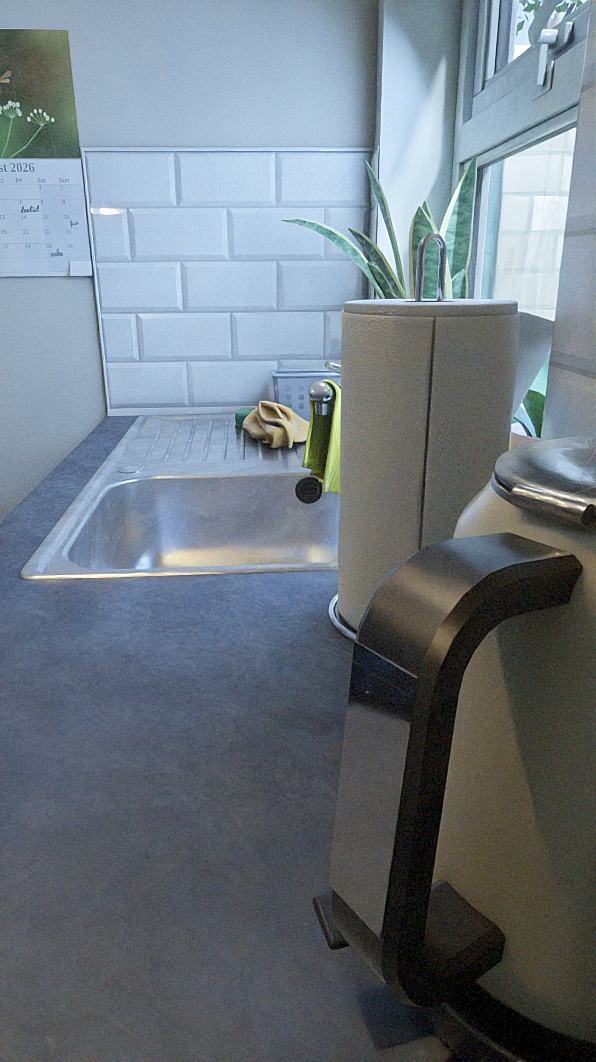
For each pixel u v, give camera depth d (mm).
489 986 282
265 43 1422
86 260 1537
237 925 355
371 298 1546
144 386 1636
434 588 206
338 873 239
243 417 1493
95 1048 299
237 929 353
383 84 1396
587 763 234
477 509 274
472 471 556
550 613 232
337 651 612
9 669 589
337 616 663
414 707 200
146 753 484
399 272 1423
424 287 1151
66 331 1590
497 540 235
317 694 550
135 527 1173
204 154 1479
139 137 1466
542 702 239
